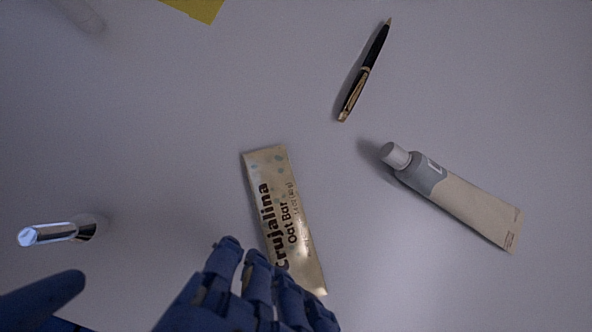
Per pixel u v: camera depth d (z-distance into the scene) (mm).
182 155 192
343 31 234
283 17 228
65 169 179
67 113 186
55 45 195
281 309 97
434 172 184
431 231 206
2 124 179
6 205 169
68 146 182
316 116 213
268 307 82
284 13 229
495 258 209
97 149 184
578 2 286
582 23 280
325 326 99
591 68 268
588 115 254
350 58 229
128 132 190
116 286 168
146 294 170
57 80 190
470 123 233
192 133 196
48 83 189
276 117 208
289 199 180
